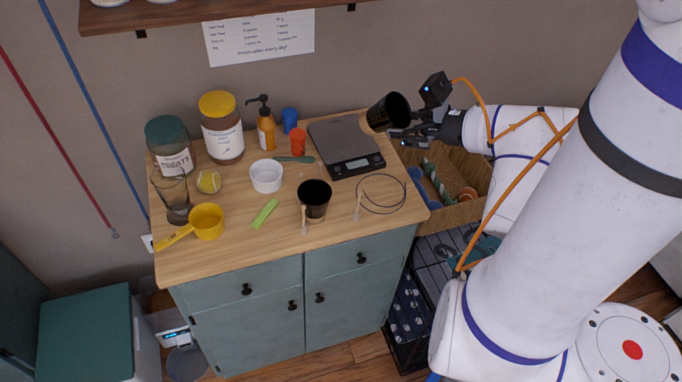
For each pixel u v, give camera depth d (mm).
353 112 1393
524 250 484
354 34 1207
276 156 1240
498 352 586
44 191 1266
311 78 1273
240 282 1119
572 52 1560
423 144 878
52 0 900
